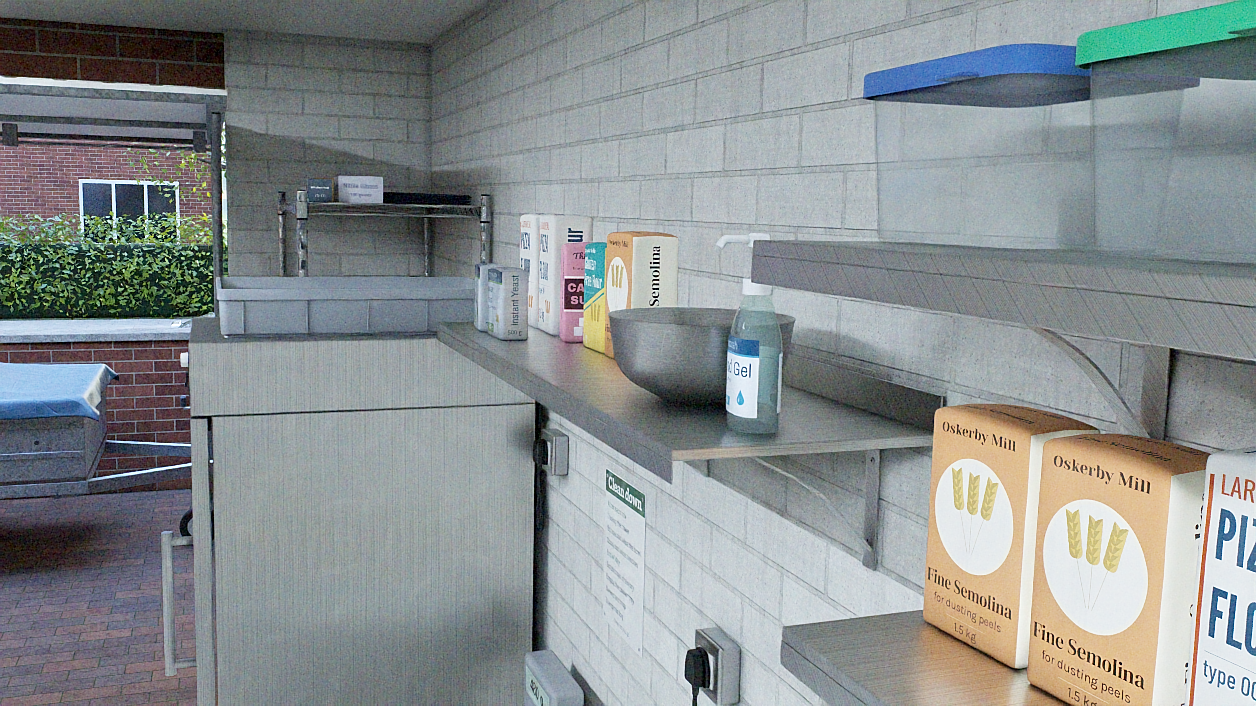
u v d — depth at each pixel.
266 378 2.270
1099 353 0.947
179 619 4.886
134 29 3.515
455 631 2.476
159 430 6.972
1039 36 1.007
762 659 1.548
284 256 3.603
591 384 1.419
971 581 0.890
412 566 2.424
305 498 2.327
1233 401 0.824
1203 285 0.481
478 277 1.965
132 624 4.817
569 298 1.835
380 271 3.772
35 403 5.179
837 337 1.344
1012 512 0.846
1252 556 0.647
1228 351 0.470
